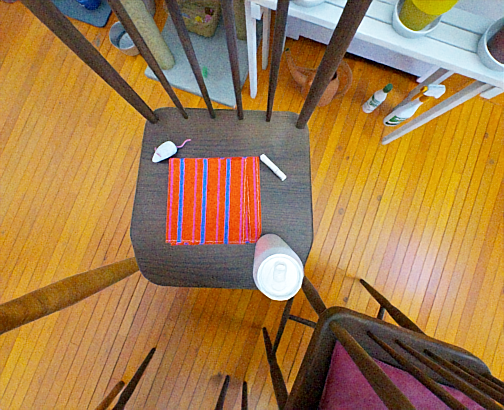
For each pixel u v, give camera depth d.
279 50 0.221
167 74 0.801
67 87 0.829
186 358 0.763
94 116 0.821
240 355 0.764
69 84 0.830
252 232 0.344
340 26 0.182
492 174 0.808
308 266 0.785
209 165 0.348
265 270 0.192
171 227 0.340
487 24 0.423
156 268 0.342
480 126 0.821
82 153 0.812
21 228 0.793
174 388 0.757
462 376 0.273
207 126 0.357
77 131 0.817
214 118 0.358
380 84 0.831
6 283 0.780
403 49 0.425
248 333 0.770
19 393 0.755
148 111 0.330
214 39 0.811
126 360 0.763
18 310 0.263
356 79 0.832
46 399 0.756
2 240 0.790
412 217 0.797
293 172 0.353
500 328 0.772
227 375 0.754
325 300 0.781
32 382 0.758
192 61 0.243
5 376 0.759
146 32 0.639
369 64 0.836
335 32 0.190
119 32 0.818
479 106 0.826
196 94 0.815
